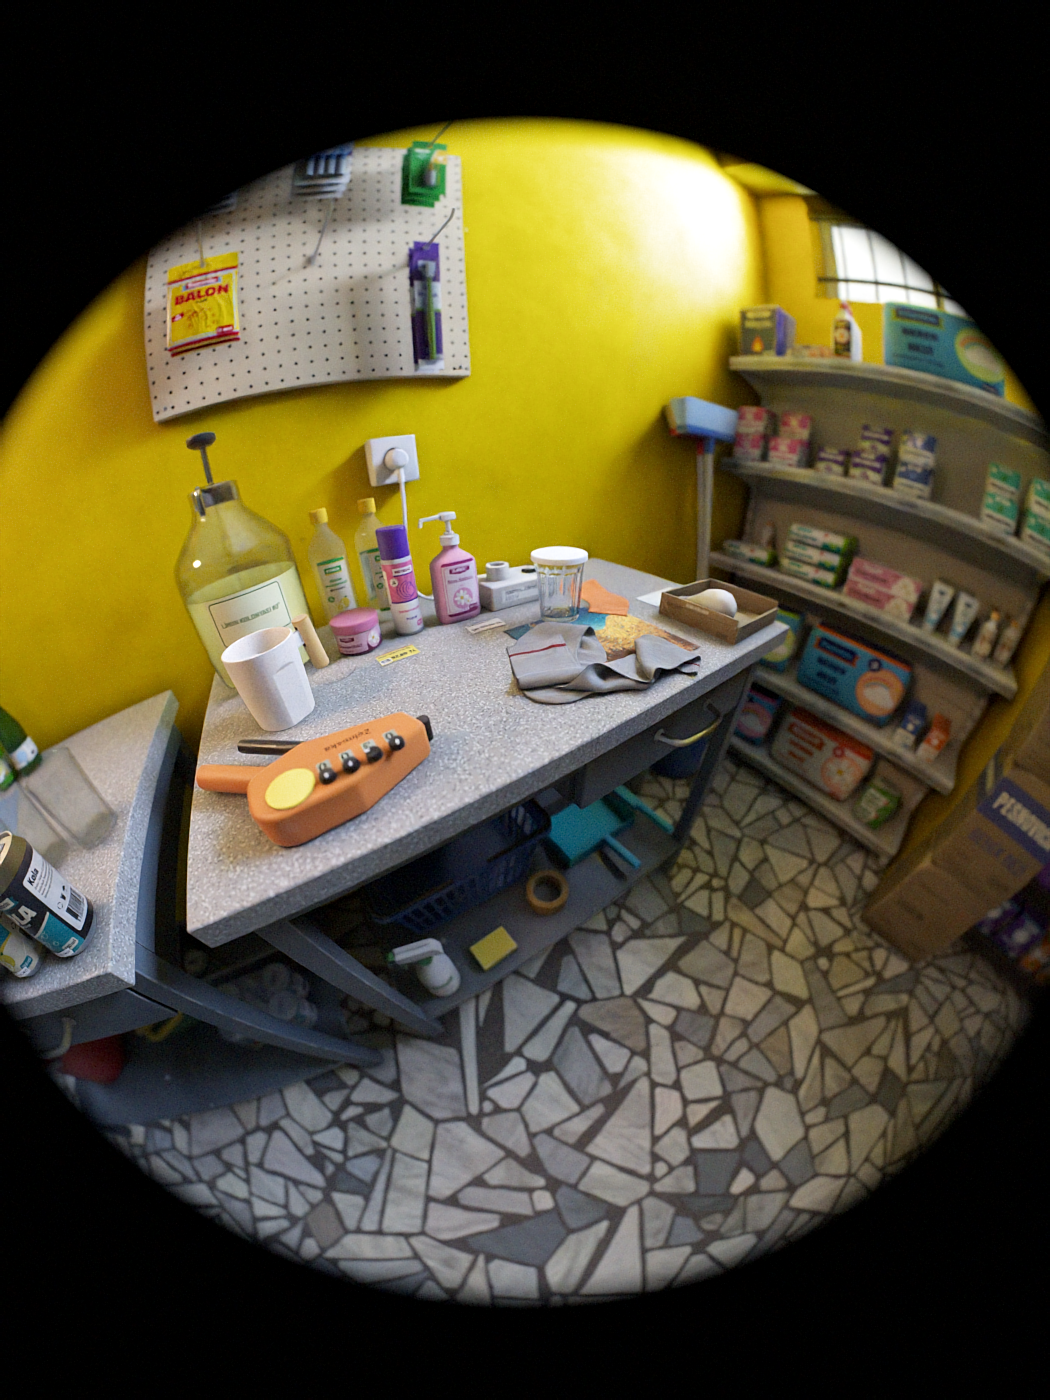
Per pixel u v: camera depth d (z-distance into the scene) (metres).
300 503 0.531
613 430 0.784
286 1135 0.486
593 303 0.569
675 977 0.837
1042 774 0.351
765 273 0.673
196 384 0.322
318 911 0.924
